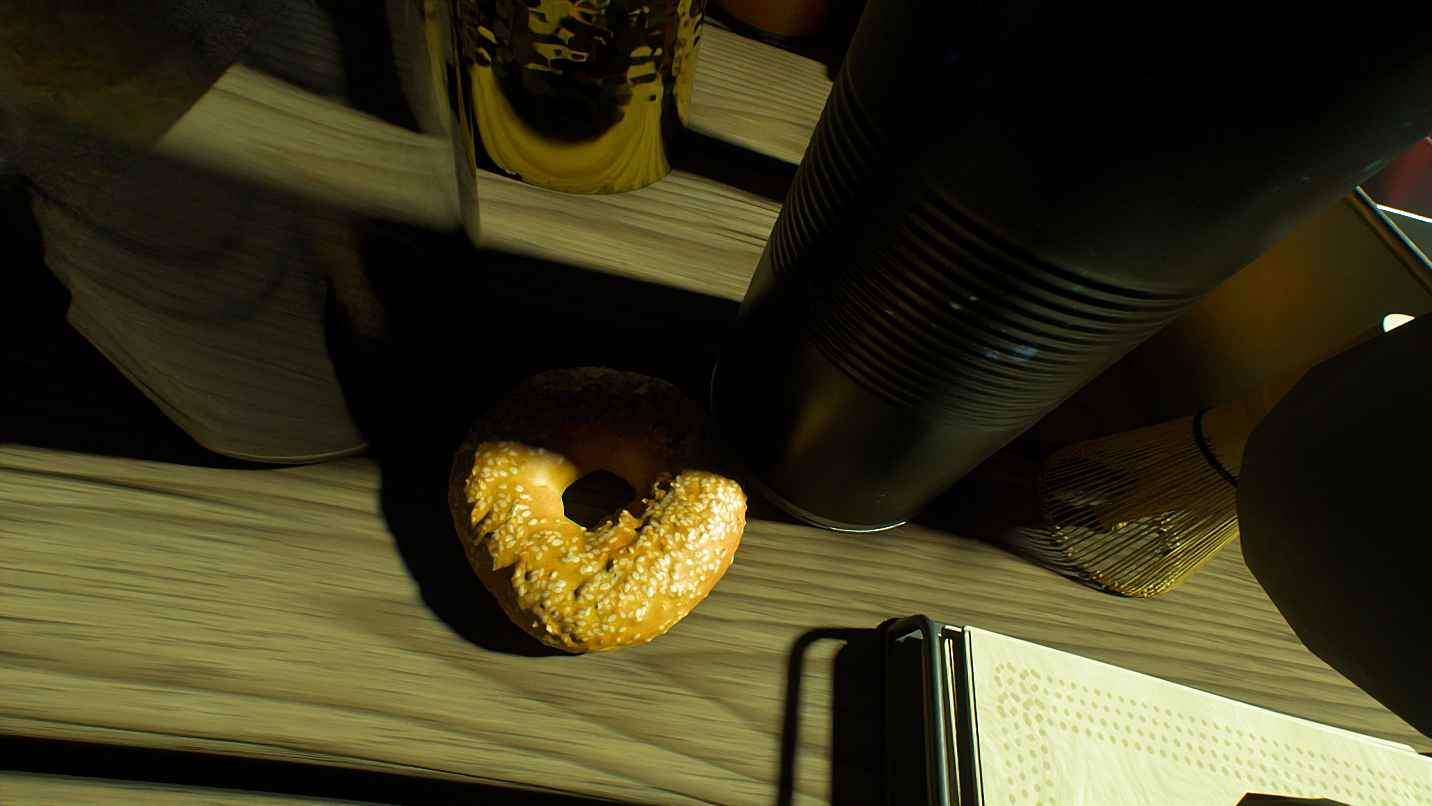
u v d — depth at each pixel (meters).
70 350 0.179
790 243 0.157
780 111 0.359
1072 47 0.087
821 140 0.142
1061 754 0.160
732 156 0.324
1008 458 0.249
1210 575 0.241
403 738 0.147
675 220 0.280
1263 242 0.106
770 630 0.184
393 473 0.182
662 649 0.173
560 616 0.153
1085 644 0.209
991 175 0.104
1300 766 0.176
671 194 0.289
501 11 0.217
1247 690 0.215
